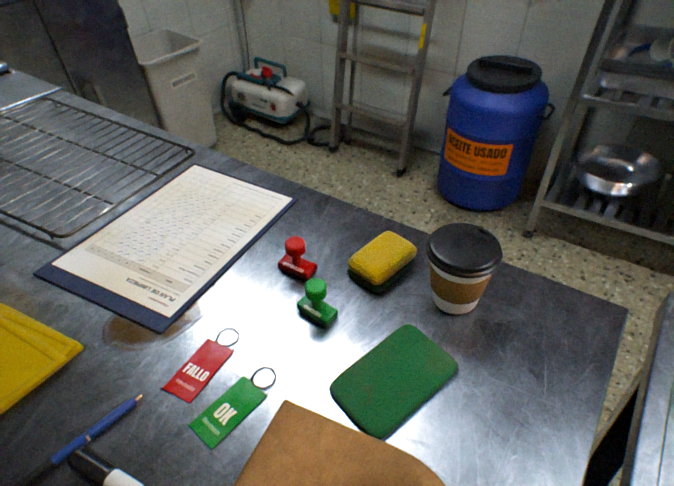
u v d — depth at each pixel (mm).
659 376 594
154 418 545
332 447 513
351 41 2502
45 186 860
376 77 2539
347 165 2482
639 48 1728
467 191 2120
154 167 868
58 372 591
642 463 522
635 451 532
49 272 705
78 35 1817
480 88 1895
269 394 562
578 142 2181
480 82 1876
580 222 2130
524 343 610
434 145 2573
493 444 519
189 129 2440
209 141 2582
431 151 2567
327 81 2726
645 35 1784
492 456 510
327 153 2566
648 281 1879
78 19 1801
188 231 765
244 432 530
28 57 1713
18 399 566
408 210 2207
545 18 1985
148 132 995
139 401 560
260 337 620
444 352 592
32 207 818
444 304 633
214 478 498
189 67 2298
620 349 1658
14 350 603
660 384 586
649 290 1846
